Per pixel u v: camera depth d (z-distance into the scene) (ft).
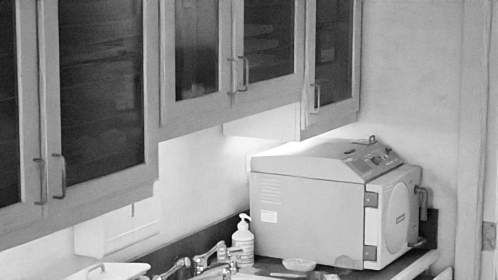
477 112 13.746
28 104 8.554
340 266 13.320
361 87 14.437
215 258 13.376
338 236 13.272
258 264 13.572
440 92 13.976
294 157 13.370
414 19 13.983
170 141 12.483
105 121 10.403
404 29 14.061
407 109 14.203
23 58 8.455
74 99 10.523
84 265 11.244
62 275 10.935
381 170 13.540
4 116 8.774
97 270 10.479
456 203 14.102
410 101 14.169
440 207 14.205
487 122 13.944
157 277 11.849
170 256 12.570
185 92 10.933
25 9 8.427
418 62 14.044
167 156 12.455
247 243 13.398
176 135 10.634
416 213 14.039
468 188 13.943
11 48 8.622
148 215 11.556
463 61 13.727
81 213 9.399
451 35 13.803
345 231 13.222
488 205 14.099
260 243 13.760
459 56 13.798
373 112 14.415
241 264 13.433
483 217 14.152
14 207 8.514
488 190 14.070
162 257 12.421
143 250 12.187
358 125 14.535
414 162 14.269
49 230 9.034
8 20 8.594
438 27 13.861
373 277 13.084
